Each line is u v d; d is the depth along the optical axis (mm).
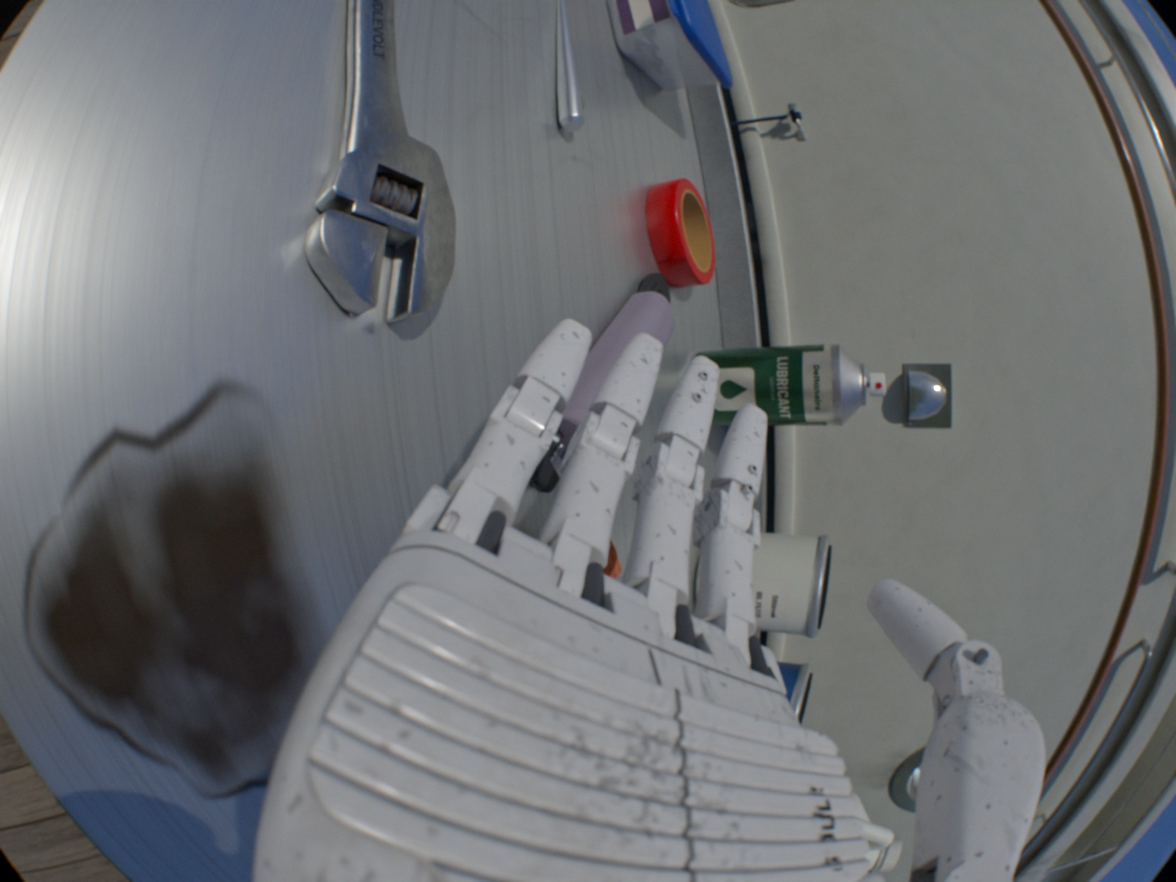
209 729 81
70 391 56
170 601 80
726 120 409
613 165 274
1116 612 424
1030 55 313
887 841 256
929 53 472
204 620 88
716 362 367
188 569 86
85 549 59
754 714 59
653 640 67
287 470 116
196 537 89
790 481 834
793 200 734
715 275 458
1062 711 494
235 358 100
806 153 694
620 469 105
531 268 209
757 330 448
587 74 245
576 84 211
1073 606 507
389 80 118
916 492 711
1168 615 297
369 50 107
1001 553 616
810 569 344
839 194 683
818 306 757
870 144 620
